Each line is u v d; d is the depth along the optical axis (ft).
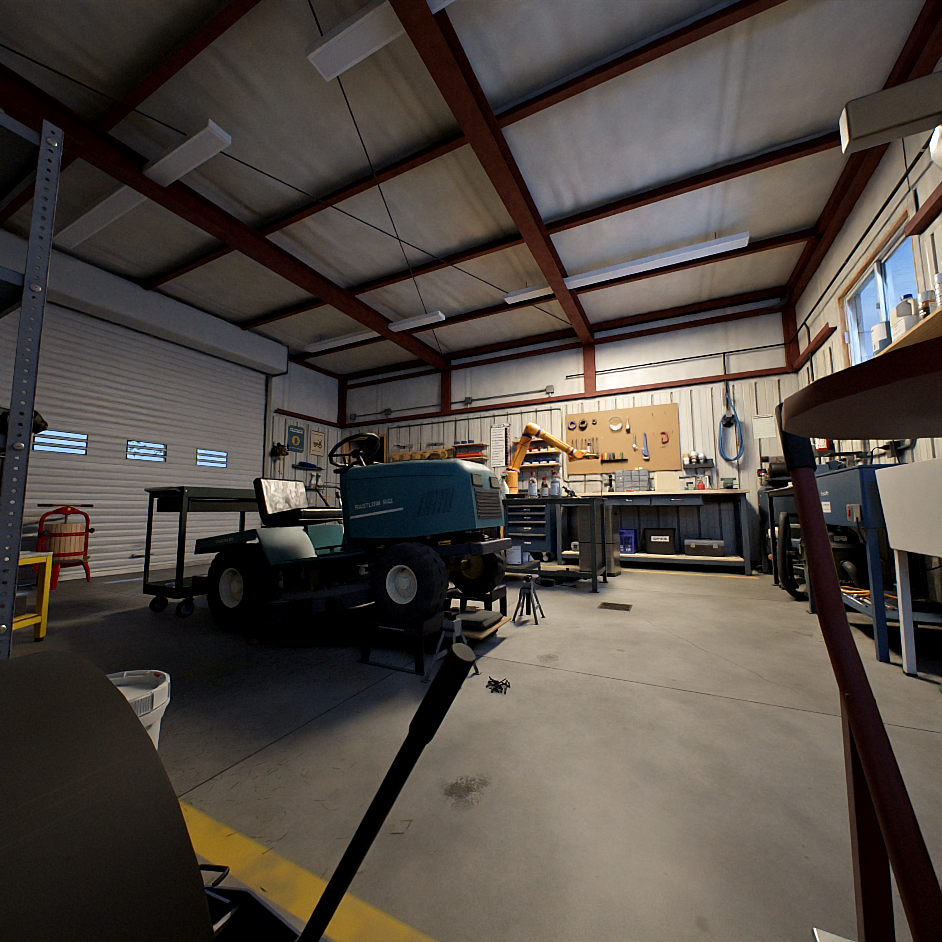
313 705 4.726
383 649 6.632
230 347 17.728
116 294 14.086
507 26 7.046
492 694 4.992
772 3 6.510
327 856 2.650
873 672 5.552
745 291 15.929
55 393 13.464
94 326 14.545
